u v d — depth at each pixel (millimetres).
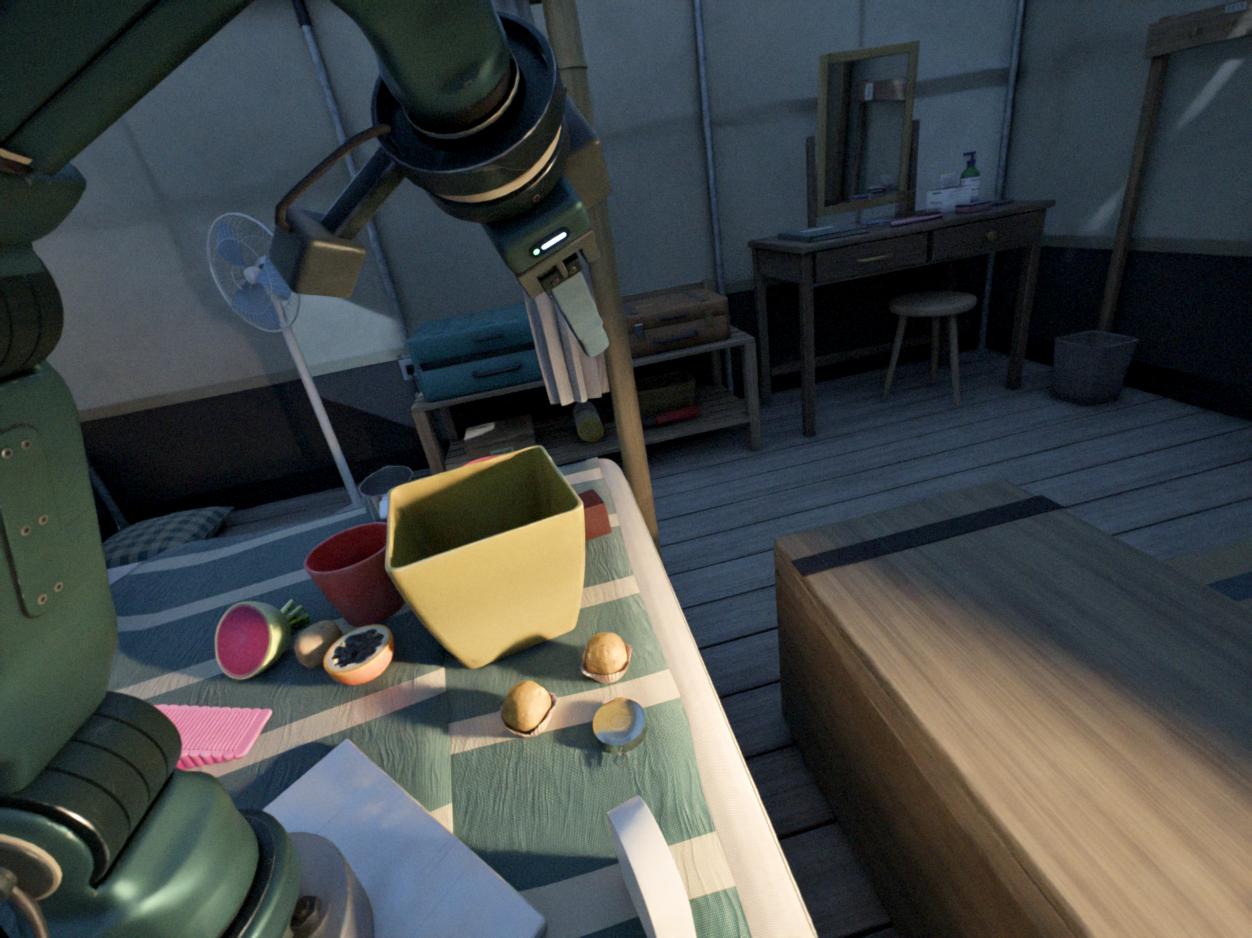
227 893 280
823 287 2539
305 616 678
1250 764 478
